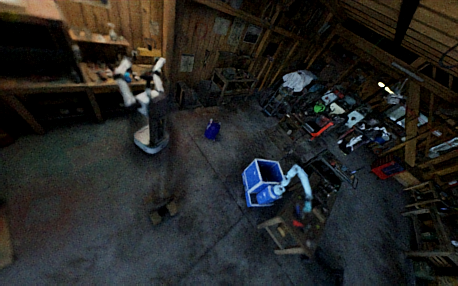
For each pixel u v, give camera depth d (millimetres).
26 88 1707
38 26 1697
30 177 1863
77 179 2035
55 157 2091
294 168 2008
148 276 1733
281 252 2325
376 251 3332
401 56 7577
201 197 2546
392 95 4483
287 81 5809
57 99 2300
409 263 3371
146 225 2018
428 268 3121
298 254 2592
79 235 1721
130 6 2153
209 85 4223
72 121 2490
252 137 4139
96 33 2147
